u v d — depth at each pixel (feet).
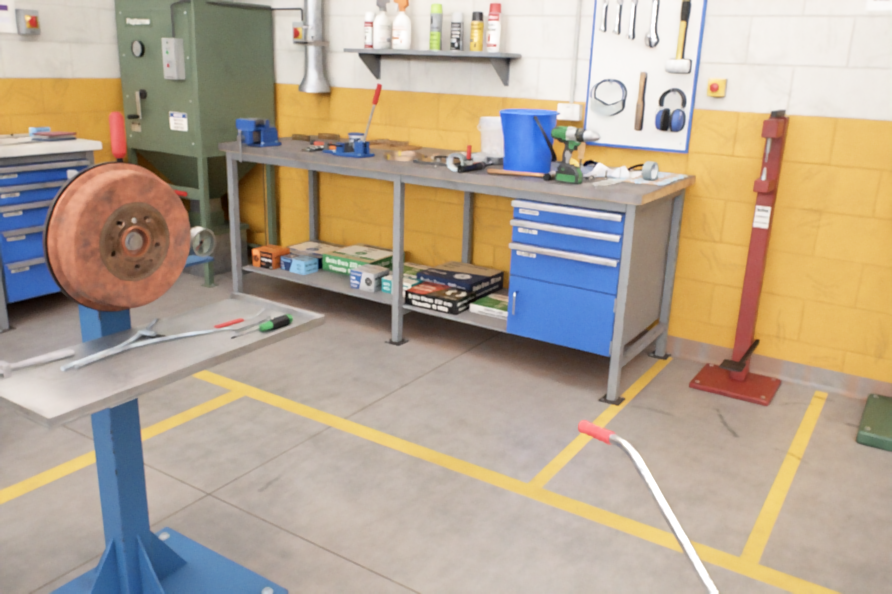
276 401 10.351
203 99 14.345
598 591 6.833
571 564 7.190
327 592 6.700
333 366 11.590
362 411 10.150
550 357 12.245
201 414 9.905
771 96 10.847
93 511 7.753
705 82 11.287
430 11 13.524
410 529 7.639
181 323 5.971
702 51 11.211
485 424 9.906
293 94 15.708
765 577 7.099
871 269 10.659
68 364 5.045
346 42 14.676
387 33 13.673
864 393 11.076
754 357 11.819
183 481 8.350
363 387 10.889
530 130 10.968
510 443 9.434
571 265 10.553
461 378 11.315
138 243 5.369
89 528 7.476
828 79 10.413
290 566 7.024
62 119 14.755
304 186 16.128
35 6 13.938
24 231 12.454
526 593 6.775
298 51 15.375
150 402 10.195
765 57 10.774
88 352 5.339
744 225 11.450
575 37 12.117
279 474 8.556
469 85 13.439
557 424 9.975
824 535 7.779
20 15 13.591
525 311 11.125
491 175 10.920
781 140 10.306
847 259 10.795
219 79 14.570
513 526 7.748
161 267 5.574
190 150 14.687
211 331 5.776
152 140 15.215
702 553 7.419
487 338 12.989
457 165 11.840
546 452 9.246
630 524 7.848
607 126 12.189
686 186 11.356
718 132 11.348
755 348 11.144
